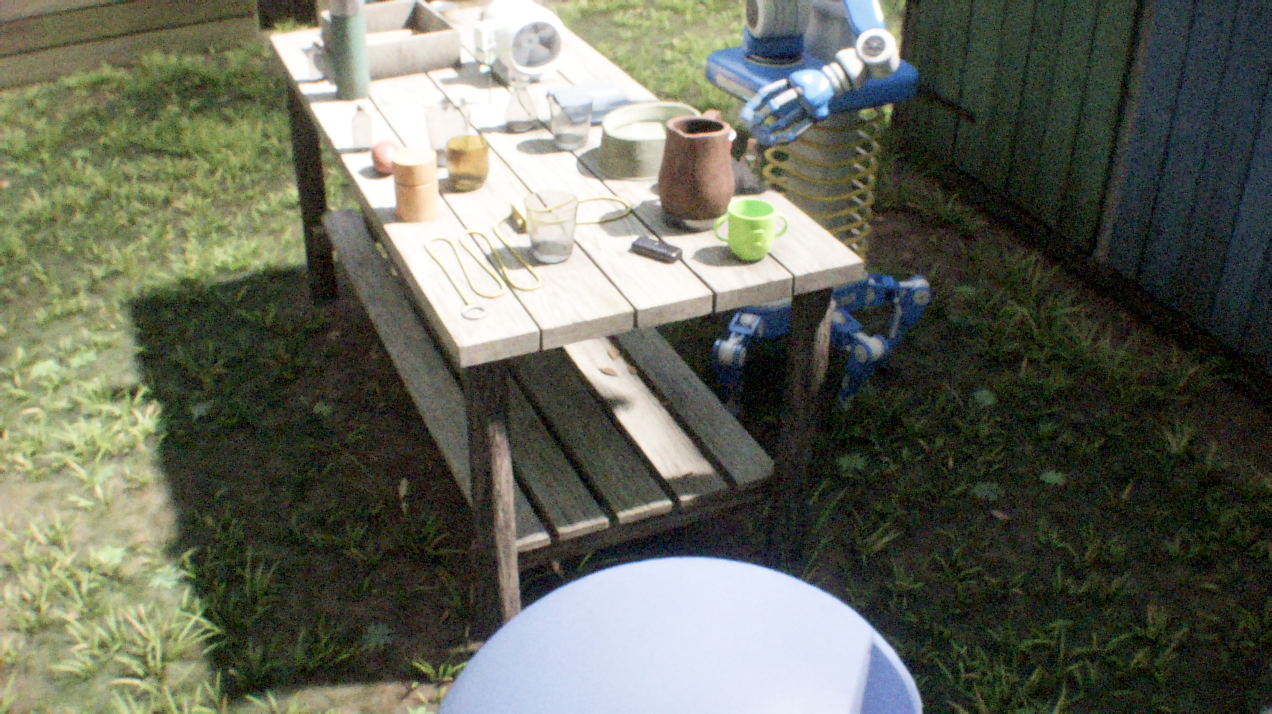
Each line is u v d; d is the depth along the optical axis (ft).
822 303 6.989
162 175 13.229
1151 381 10.346
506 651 3.109
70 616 7.572
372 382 10.012
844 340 9.338
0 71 15.595
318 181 10.493
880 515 8.782
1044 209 11.903
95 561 8.046
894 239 12.428
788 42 8.849
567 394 8.448
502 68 9.197
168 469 8.944
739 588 3.131
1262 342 9.714
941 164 13.401
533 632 3.109
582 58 9.544
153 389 9.818
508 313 6.263
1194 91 9.815
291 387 9.910
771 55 8.858
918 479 9.146
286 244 11.999
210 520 8.421
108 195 12.900
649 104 8.027
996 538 8.584
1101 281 11.722
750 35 8.802
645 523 7.611
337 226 10.471
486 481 6.602
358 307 11.003
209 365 10.061
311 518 8.558
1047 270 11.642
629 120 8.000
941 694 7.333
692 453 7.930
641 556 8.358
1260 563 8.353
